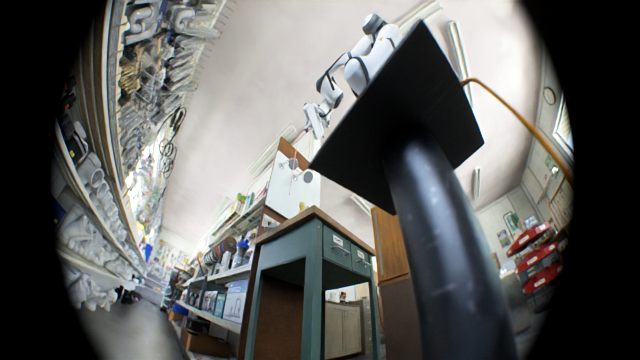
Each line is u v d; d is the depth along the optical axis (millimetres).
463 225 164
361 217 4007
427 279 172
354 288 3927
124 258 1764
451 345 111
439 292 150
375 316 744
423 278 179
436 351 124
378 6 1318
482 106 1832
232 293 947
